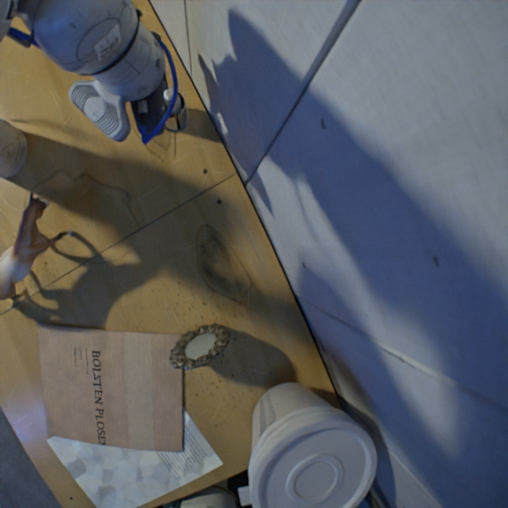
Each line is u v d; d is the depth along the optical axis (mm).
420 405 238
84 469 603
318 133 237
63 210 620
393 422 326
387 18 113
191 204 620
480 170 101
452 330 159
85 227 619
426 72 108
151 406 603
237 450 606
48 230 619
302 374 611
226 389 610
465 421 166
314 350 612
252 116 380
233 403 609
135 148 624
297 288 572
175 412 603
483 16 68
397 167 160
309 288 485
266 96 305
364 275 265
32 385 609
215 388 610
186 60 591
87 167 623
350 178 220
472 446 161
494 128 86
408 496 351
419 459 273
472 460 163
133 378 604
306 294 522
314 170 278
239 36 289
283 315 614
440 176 128
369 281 260
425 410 230
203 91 583
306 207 342
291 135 292
